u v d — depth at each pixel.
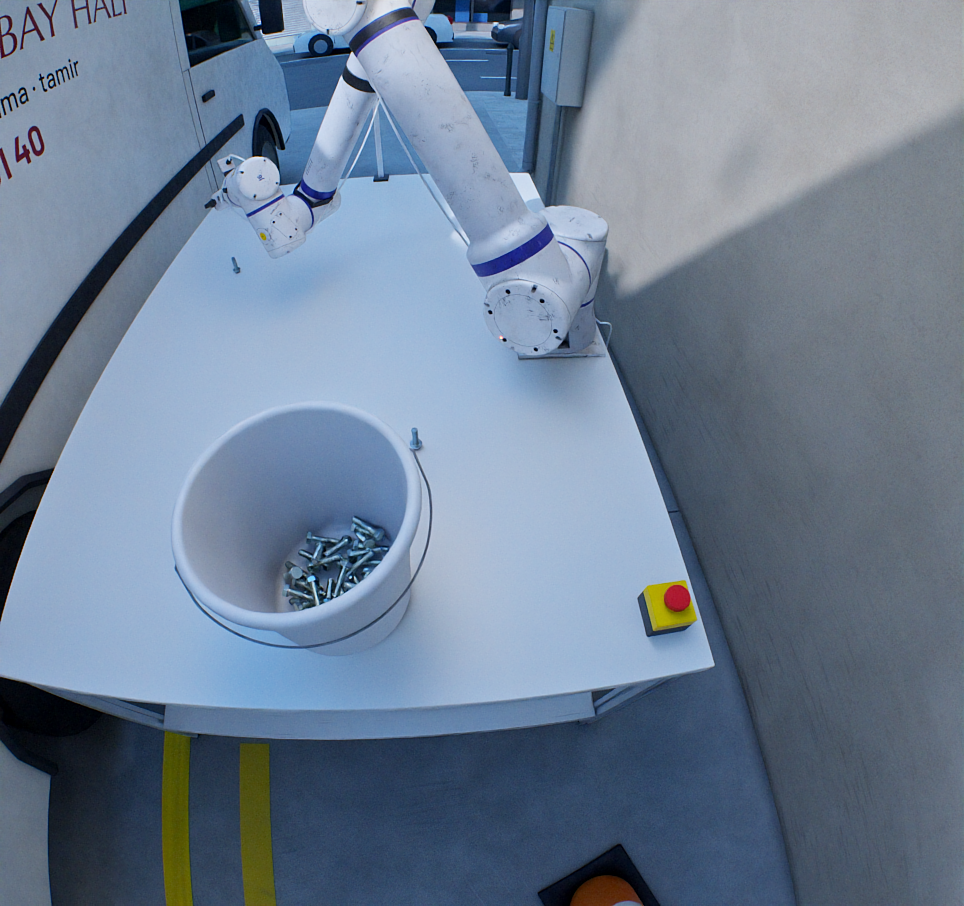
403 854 1.077
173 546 0.458
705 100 1.253
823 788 0.953
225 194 0.929
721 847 1.079
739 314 1.323
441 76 0.601
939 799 0.577
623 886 0.955
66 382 1.137
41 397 1.022
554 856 1.088
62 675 0.576
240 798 1.121
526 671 0.662
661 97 1.506
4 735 0.658
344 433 0.616
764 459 1.279
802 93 0.858
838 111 0.771
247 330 1.114
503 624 0.706
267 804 1.123
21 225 0.869
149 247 1.597
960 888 0.402
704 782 1.211
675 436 1.822
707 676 1.425
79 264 1.166
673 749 1.281
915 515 0.762
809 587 1.096
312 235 1.425
